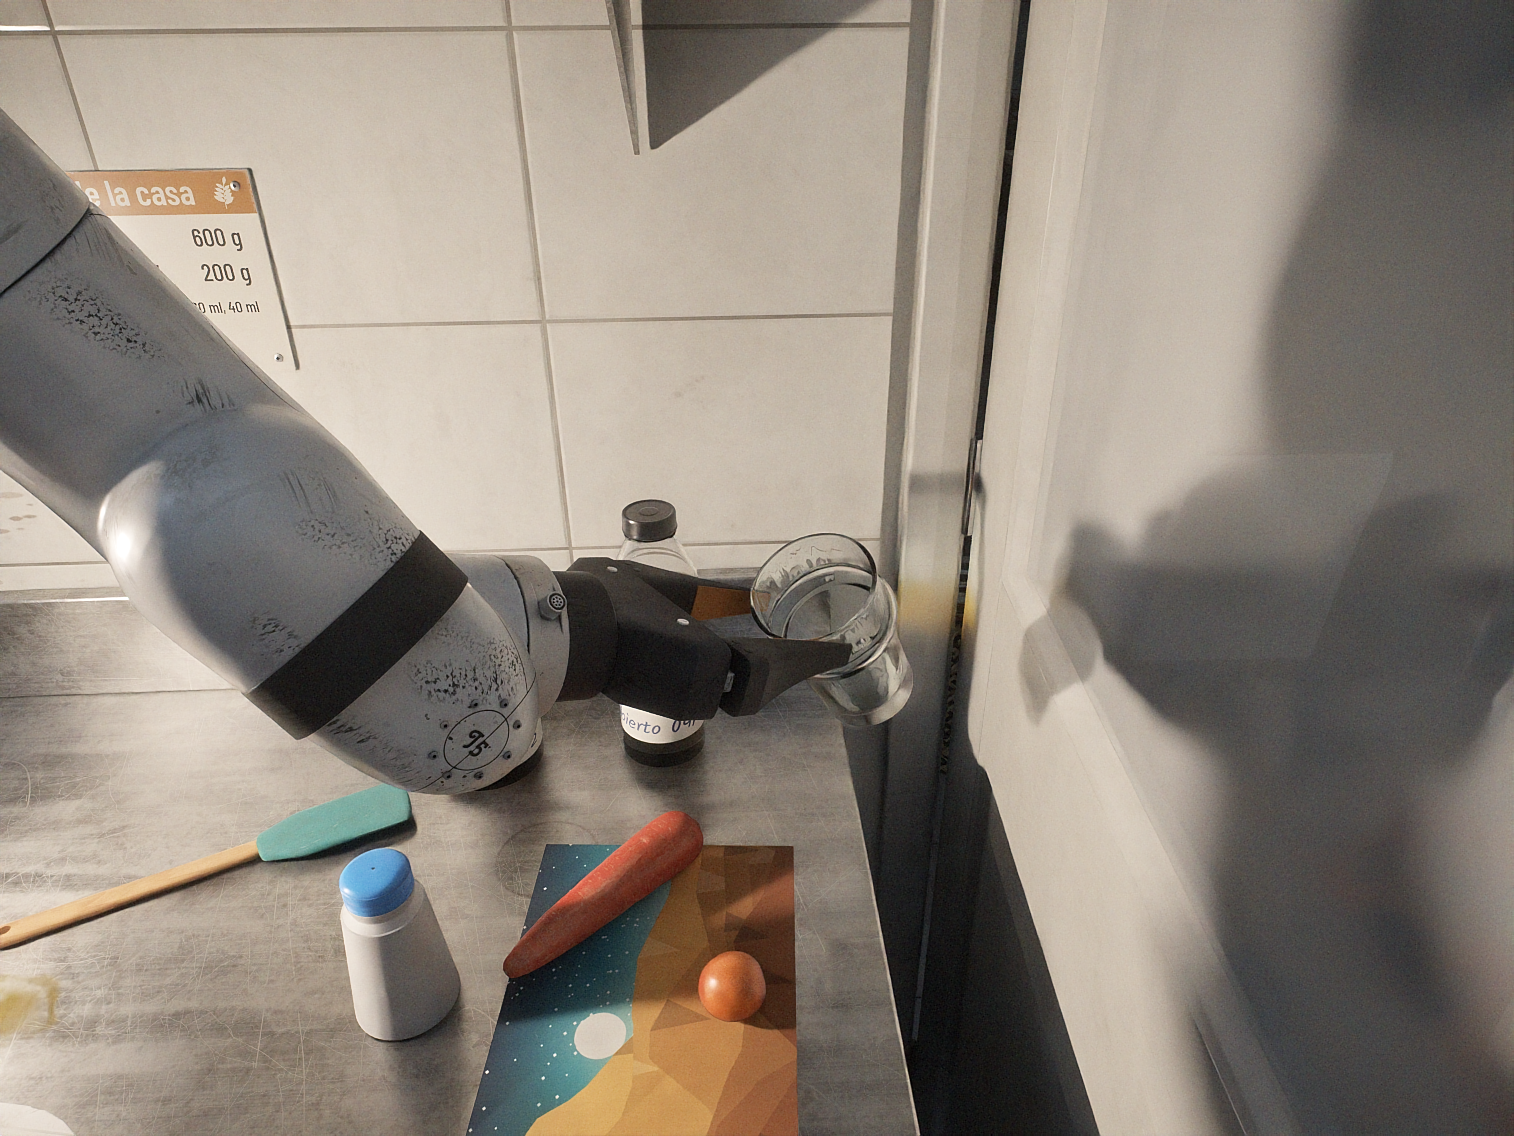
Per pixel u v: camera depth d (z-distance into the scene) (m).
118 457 0.304
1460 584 0.291
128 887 0.680
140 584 0.298
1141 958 0.502
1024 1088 0.741
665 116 0.702
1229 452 0.431
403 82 0.684
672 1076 0.565
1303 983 0.378
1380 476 0.328
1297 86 0.374
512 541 0.861
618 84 0.691
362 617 0.319
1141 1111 0.505
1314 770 0.369
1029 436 0.709
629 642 0.463
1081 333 0.621
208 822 0.747
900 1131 0.540
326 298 0.752
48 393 0.287
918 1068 1.210
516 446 0.818
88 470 0.303
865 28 0.682
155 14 0.657
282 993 0.618
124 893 0.675
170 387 0.307
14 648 0.859
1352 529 0.343
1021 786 0.725
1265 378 0.400
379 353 0.775
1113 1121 0.545
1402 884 0.319
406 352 0.776
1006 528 0.756
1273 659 0.397
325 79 0.681
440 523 0.849
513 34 0.673
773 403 0.811
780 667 0.494
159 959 0.641
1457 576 0.293
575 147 0.709
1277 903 0.396
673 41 0.680
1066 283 0.647
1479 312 0.282
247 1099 0.558
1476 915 0.287
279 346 0.765
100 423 0.297
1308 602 0.371
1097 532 0.597
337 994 0.617
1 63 0.666
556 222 0.734
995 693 0.799
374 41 0.671
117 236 0.304
